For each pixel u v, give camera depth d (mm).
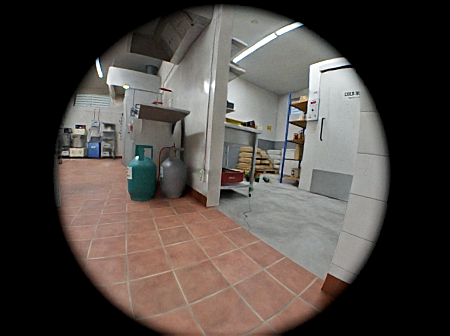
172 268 664
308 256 810
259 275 663
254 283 614
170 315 436
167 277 606
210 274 652
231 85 4417
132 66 3968
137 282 552
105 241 777
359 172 471
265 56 3299
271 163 4908
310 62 3213
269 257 799
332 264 536
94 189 1682
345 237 505
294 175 3185
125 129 3027
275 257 801
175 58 2180
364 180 457
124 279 552
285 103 5389
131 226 987
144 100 3125
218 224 1151
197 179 1683
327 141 2275
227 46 1326
